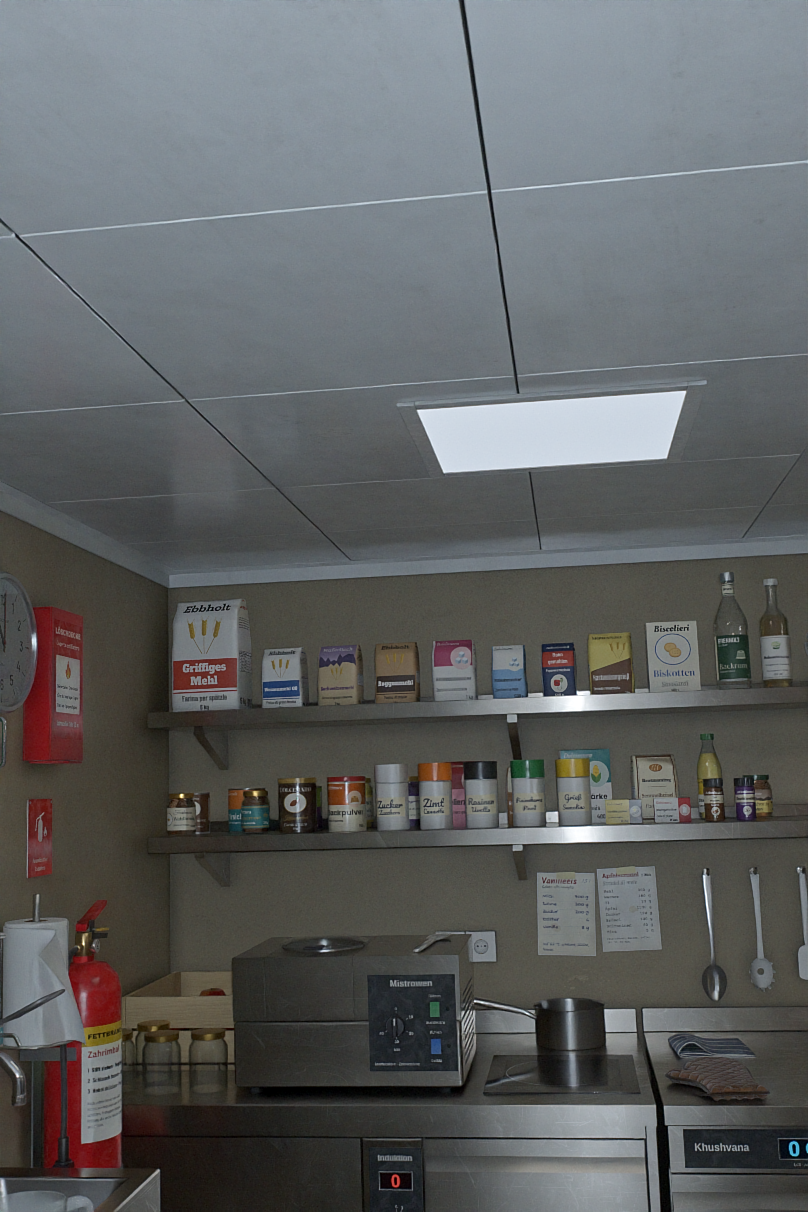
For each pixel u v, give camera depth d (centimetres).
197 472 245.6
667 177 130.2
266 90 111.5
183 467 241.5
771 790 317.9
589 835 302.9
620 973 326.3
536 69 109.6
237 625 333.8
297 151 122.4
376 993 268.0
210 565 348.9
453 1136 257.1
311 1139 260.5
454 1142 256.5
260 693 349.6
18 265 146.7
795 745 328.0
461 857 336.0
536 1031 310.0
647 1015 322.1
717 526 316.7
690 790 330.1
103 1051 249.7
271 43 104.5
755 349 184.4
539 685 339.3
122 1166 252.7
